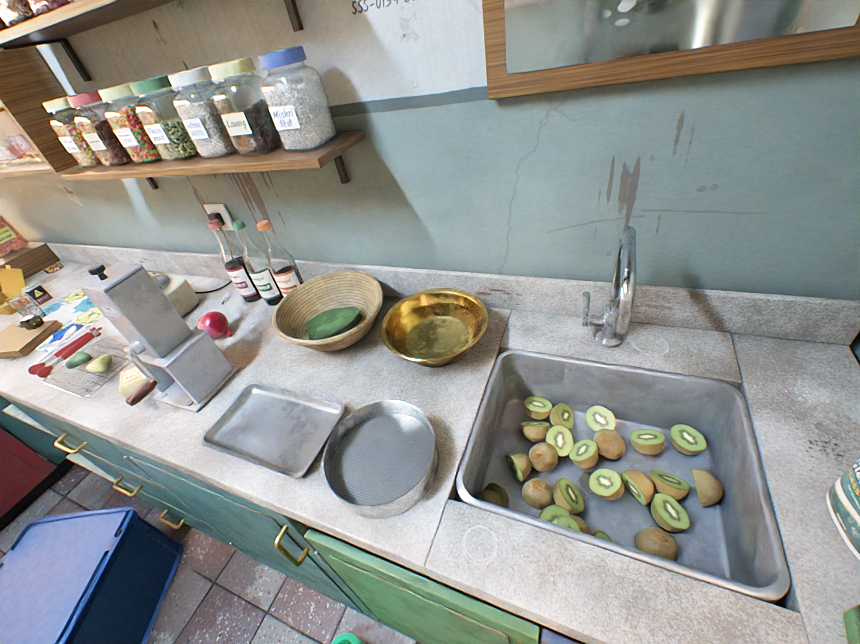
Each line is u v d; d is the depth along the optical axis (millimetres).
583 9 534
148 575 1317
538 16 557
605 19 532
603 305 809
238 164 761
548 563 506
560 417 795
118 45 902
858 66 487
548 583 490
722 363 693
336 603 1248
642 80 560
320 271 1088
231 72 689
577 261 807
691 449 703
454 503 588
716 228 667
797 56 486
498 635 611
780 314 683
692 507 664
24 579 1172
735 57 508
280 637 1205
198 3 764
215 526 1115
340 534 595
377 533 575
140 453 822
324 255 1092
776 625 423
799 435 573
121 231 1434
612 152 653
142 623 1266
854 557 455
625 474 683
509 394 885
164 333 786
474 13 603
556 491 687
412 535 564
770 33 481
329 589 1041
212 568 1404
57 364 1068
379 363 853
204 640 1236
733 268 698
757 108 549
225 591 1336
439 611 667
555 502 694
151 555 1341
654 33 522
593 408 801
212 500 837
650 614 449
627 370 720
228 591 1337
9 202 1632
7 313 1393
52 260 1715
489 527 553
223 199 1105
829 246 621
